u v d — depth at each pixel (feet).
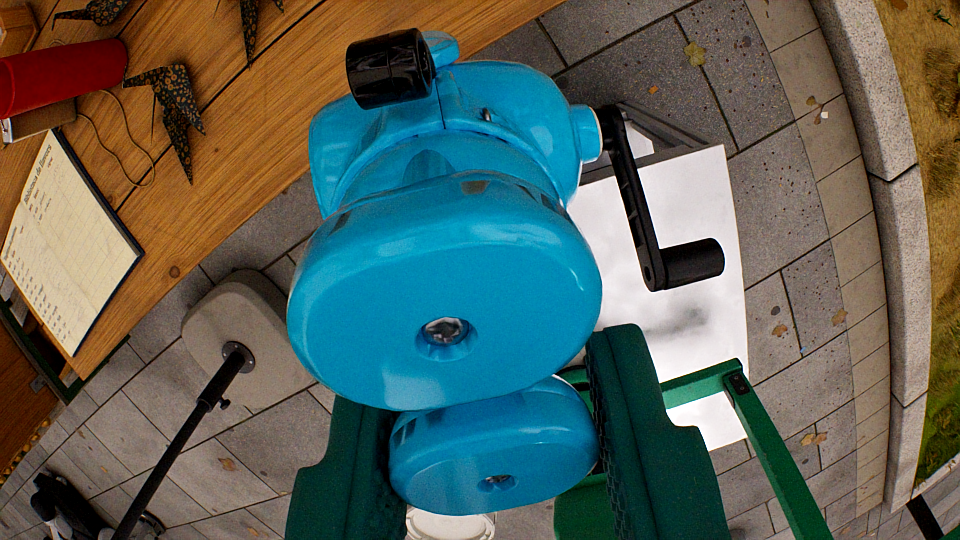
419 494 0.249
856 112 3.294
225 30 1.184
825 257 4.048
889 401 4.913
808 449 5.263
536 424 0.229
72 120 1.256
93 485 6.671
